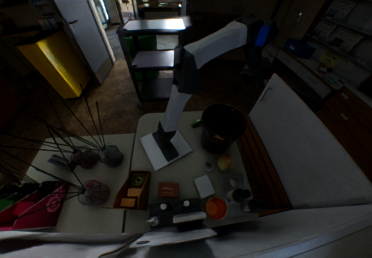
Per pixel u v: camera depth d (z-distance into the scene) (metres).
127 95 2.035
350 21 1.135
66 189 0.491
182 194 0.532
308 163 0.661
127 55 1.157
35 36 1.271
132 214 0.473
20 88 1.922
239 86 2.341
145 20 1.248
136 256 0.293
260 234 0.374
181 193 0.534
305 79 1.500
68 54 1.640
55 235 0.530
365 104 0.894
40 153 0.590
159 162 0.600
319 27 1.463
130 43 1.655
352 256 0.215
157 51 1.591
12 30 1.575
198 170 0.598
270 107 0.943
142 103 1.758
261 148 1.088
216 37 0.296
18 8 1.500
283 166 0.860
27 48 1.175
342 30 1.218
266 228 0.435
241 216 0.481
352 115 1.002
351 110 1.007
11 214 0.330
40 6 1.554
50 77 1.531
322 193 0.579
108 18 4.841
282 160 0.868
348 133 1.046
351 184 0.449
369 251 0.217
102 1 4.289
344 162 0.476
